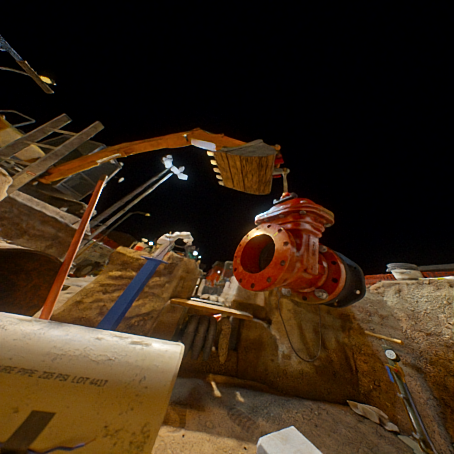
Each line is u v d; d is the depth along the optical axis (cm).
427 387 82.2
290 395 91.5
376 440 70.8
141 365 37.9
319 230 61.5
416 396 83.2
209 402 72.4
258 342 113.6
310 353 111.9
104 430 28.3
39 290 66.6
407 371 90.6
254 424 65.4
